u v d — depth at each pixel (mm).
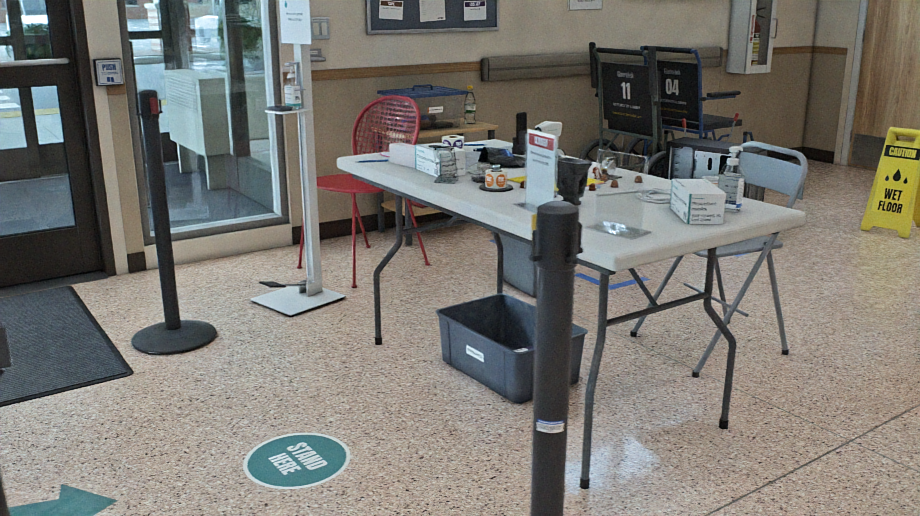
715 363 3111
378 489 2320
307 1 3373
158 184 3129
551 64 5275
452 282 4003
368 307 3684
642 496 2282
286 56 4327
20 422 2675
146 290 3899
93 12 3757
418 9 4677
